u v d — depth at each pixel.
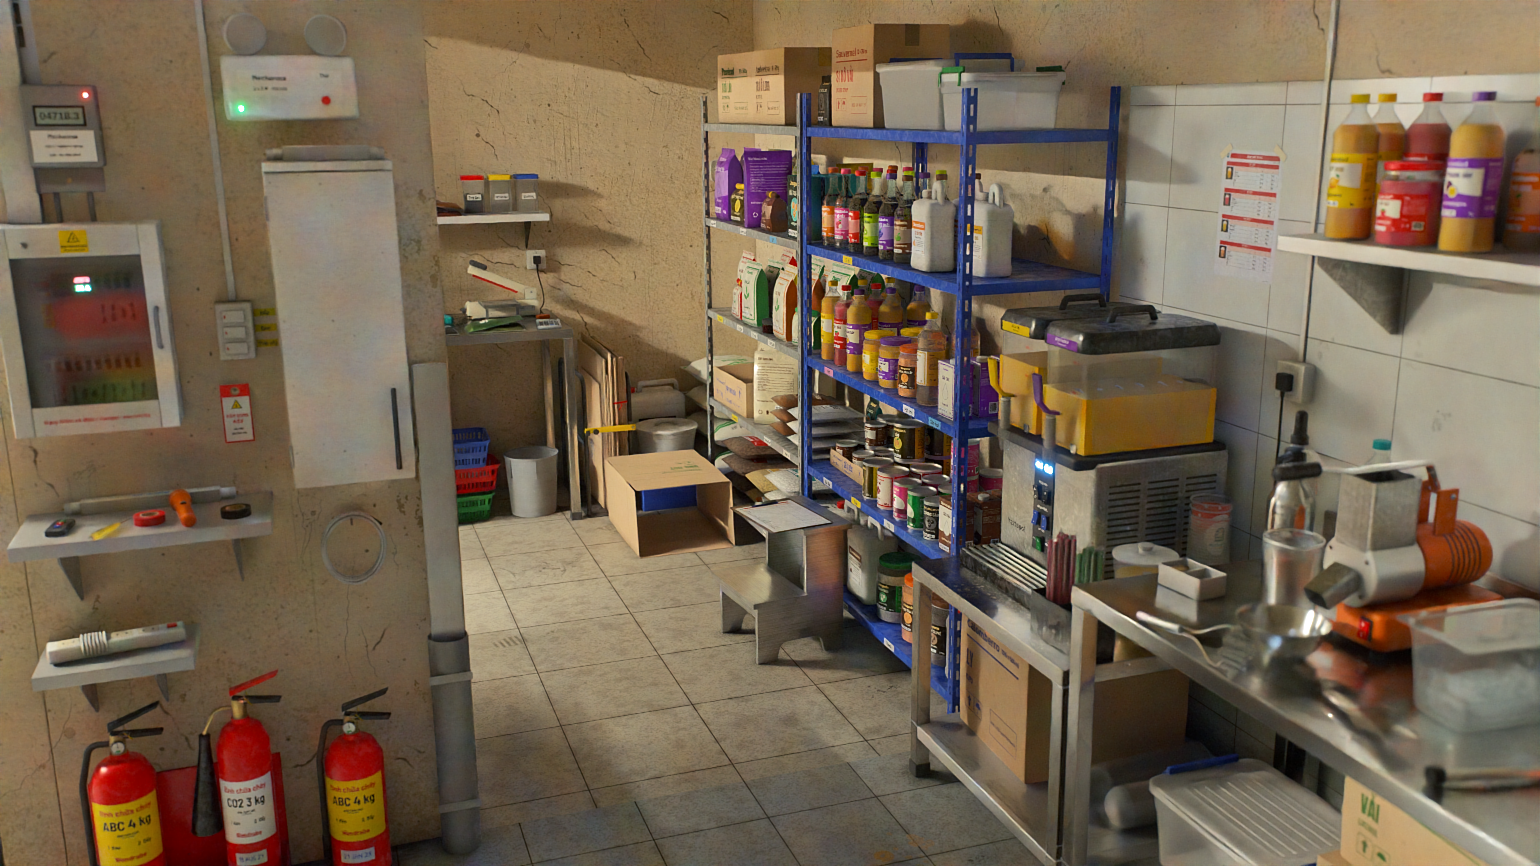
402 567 3.151
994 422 3.418
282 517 3.034
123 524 2.785
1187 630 2.508
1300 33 2.923
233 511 2.804
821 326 4.573
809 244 4.557
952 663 3.758
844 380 4.343
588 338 6.140
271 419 2.979
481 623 4.701
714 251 6.458
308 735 3.167
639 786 3.568
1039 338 3.206
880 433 4.602
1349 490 2.386
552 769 3.665
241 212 2.865
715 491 5.646
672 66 6.193
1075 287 3.618
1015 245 4.152
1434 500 2.681
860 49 4.180
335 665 3.150
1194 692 3.483
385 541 3.094
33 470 2.845
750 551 5.424
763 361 5.312
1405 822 2.279
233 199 2.855
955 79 3.539
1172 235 3.398
